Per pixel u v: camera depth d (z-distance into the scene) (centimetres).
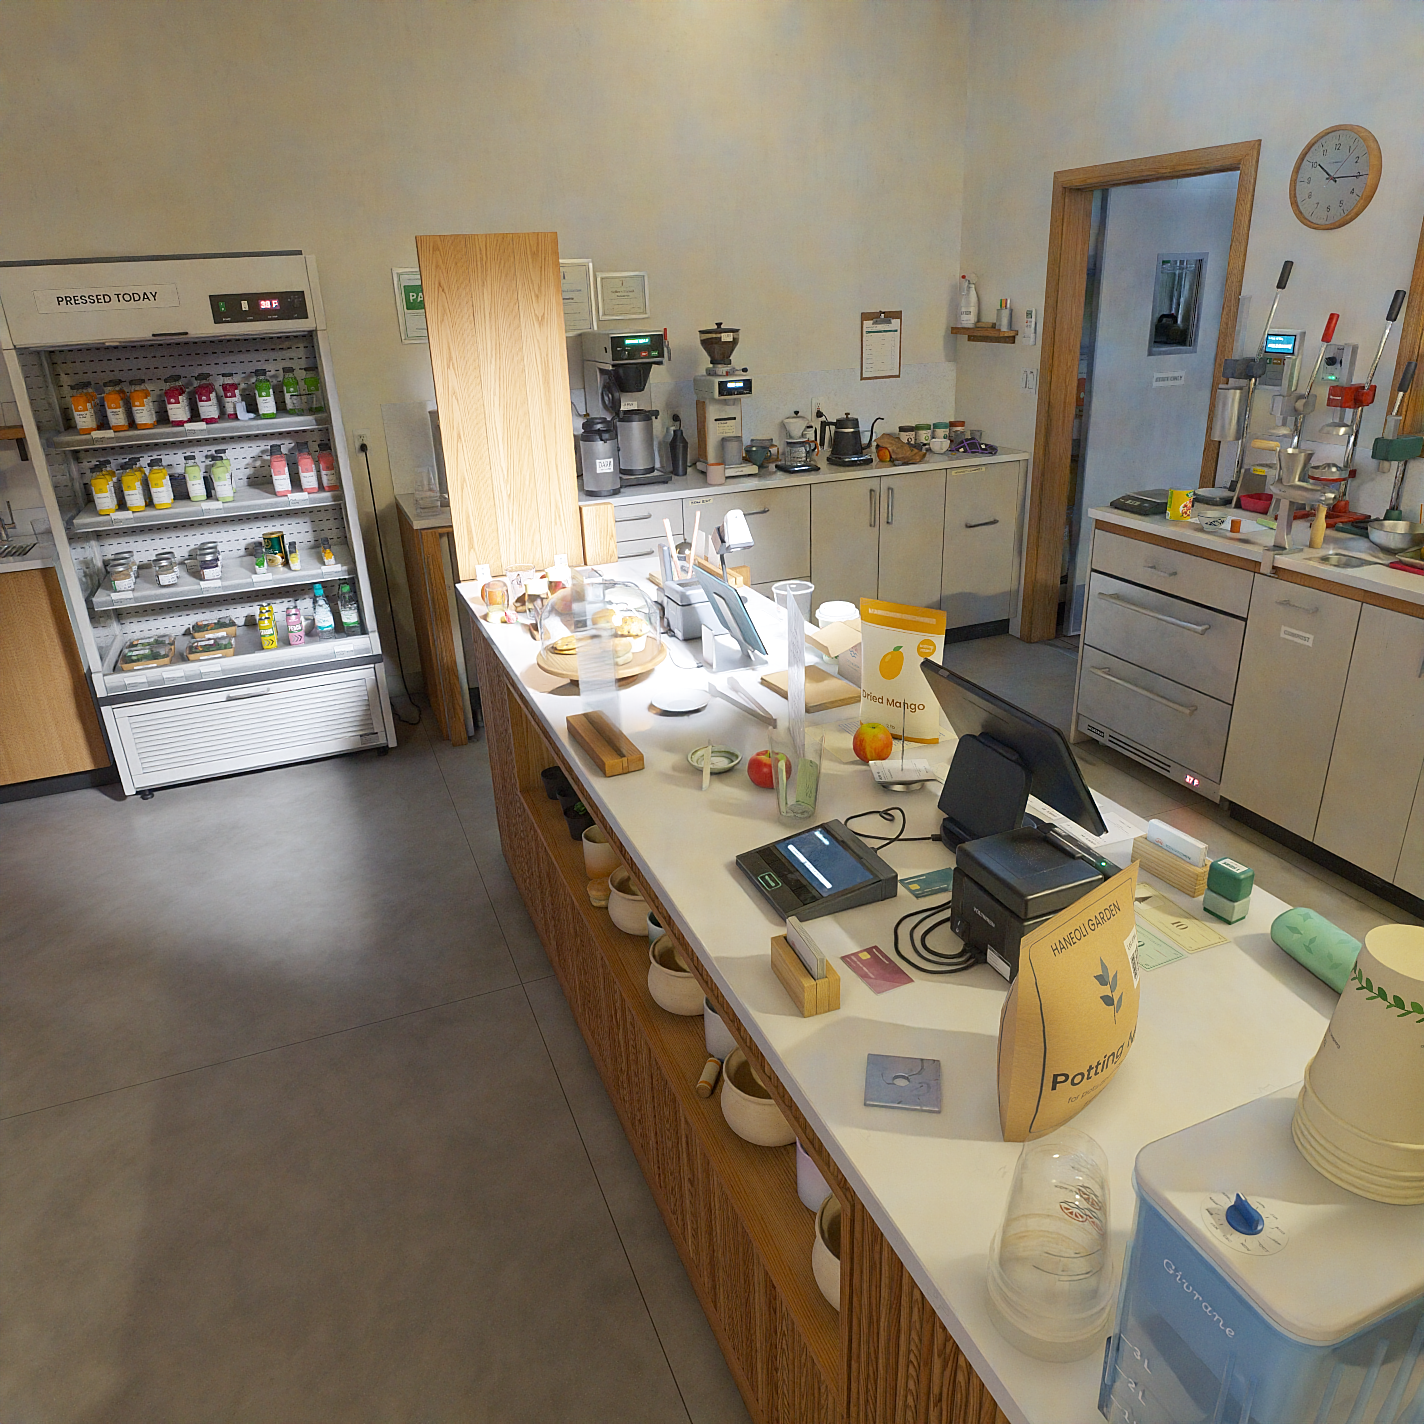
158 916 314.0
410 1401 172.1
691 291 468.1
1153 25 380.0
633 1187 212.4
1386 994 59.2
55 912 318.1
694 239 460.7
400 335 429.4
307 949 295.2
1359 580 276.7
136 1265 198.6
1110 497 499.4
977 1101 106.3
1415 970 58.6
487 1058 250.2
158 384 389.9
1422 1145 60.1
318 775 403.6
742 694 214.4
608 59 422.6
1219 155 362.7
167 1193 214.8
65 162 367.8
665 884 147.5
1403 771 276.6
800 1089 109.2
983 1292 86.1
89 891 329.0
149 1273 196.8
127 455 394.1
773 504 449.6
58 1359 180.7
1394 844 282.9
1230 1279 59.1
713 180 454.9
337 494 391.8
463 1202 210.4
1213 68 360.2
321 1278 194.8
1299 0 326.3
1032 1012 94.9
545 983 276.6
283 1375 177.0
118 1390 175.2
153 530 406.3
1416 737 271.5
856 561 475.1
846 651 218.4
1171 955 127.3
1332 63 320.4
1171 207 456.5
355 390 430.1
